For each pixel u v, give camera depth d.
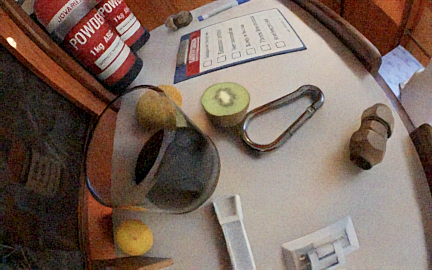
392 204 0.103
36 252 0.167
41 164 0.175
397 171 0.114
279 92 0.207
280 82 0.214
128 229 0.143
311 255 0.105
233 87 0.195
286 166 0.165
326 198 0.137
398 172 0.113
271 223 0.144
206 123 0.221
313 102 0.177
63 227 0.180
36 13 0.111
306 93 0.194
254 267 0.118
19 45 0.097
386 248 0.084
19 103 0.174
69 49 0.188
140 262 0.126
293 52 0.231
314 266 0.098
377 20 0.634
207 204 0.173
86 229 0.153
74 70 0.192
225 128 0.209
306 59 0.217
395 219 0.094
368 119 0.129
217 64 0.261
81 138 0.259
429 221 0.067
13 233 0.132
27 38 0.109
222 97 0.185
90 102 0.231
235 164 0.184
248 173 0.175
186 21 0.355
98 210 0.182
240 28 0.292
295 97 0.187
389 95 0.150
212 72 0.262
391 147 0.128
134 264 0.115
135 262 0.124
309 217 0.134
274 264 0.123
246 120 0.193
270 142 0.174
